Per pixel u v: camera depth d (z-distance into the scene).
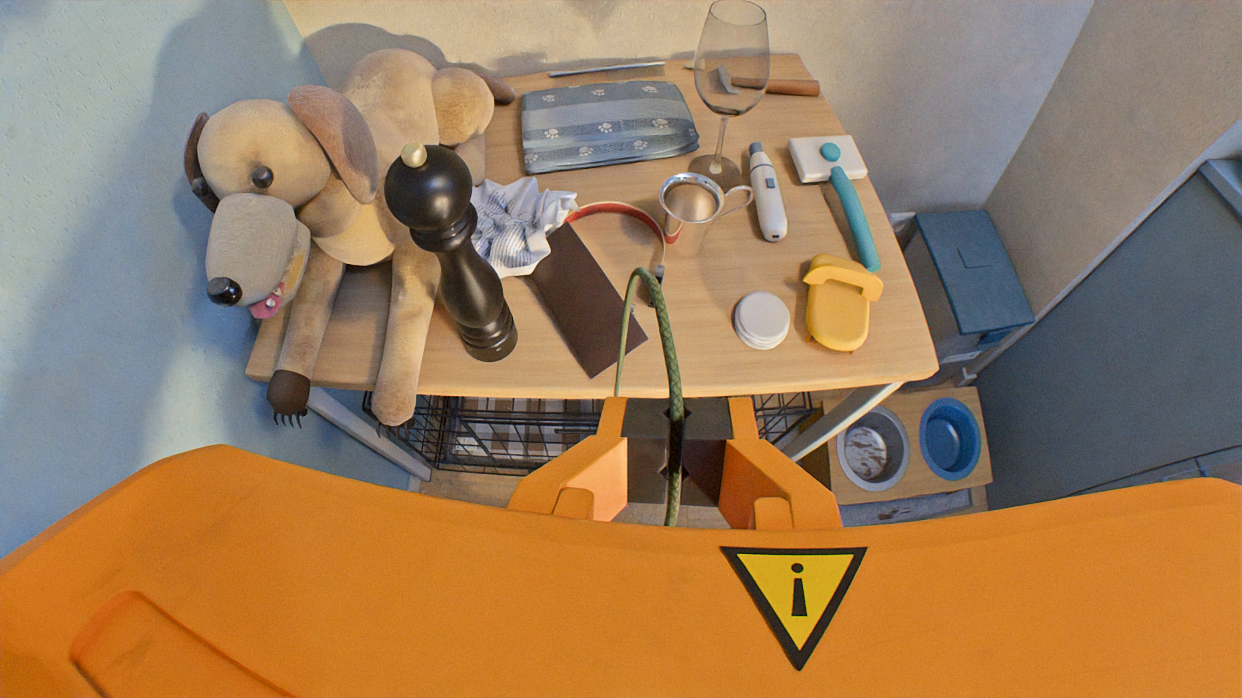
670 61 0.691
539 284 0.524
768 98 0.584
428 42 0.770
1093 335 0.352
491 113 0.666
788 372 0.390
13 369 0.334
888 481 0.663
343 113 0.379
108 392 0.428
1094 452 0.310
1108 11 0.234
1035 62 0.399
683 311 0.467
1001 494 0.551
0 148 0.329
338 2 0.730
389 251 0.564
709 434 0.080
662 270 0.470
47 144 0.374
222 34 0.604
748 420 0.079
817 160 0.471
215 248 0.359
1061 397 0.421
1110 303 0.315
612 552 0.052
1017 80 0.446
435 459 1.192
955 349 0.661
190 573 0.061
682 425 0.090
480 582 0.053
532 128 0.657
